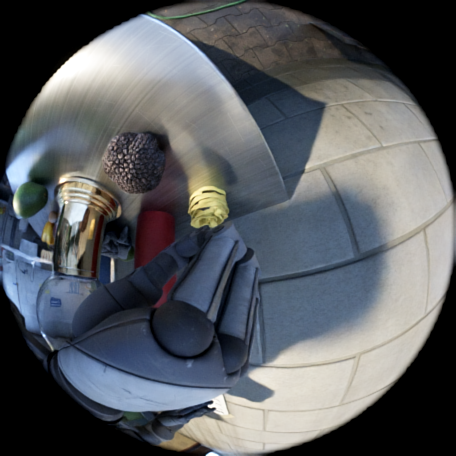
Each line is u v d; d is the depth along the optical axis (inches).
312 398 3.59
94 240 5.30
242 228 11.83
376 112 5.09
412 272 3.00
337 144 8.32
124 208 7.86
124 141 2.86
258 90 15.66
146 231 8.19
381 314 4.01
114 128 2.96
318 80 9.70
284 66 14.16
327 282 7.29
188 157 5.21
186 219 11.00
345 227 7.37
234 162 5.85
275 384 6.17
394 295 3.75
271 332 8.31
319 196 8.81
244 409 5.76
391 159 4.95
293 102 11.57
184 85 2.40
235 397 7.03
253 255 3.05
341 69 6.71
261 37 7.84
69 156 2.83
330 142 8.72
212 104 3.18
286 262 9.23
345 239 7.21
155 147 3.71
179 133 4.03
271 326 8.47
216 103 3.16
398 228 4.62
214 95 2.88
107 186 5.52
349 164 7.61
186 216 10.48
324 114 9.18
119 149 2.82
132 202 7.45
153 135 3.83
